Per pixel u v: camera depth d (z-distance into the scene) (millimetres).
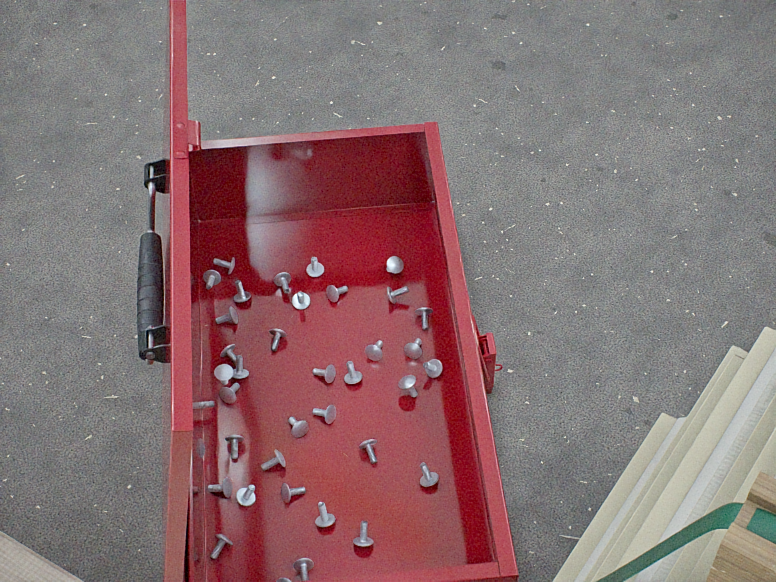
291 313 1225
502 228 1288
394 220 1294
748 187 1317
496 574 945
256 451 1135
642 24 1469
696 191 1315
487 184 1323
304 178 1264
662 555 683
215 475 1121
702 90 1403
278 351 1199
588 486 1111
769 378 835
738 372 851
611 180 1325
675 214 1296
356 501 1104
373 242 1277
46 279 1254
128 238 1285
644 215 1296
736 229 1284
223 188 1264
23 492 1113
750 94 1399
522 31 1463
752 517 632
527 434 1143
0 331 1217
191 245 1200
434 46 1450
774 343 865
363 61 1436
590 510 1098
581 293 1237
